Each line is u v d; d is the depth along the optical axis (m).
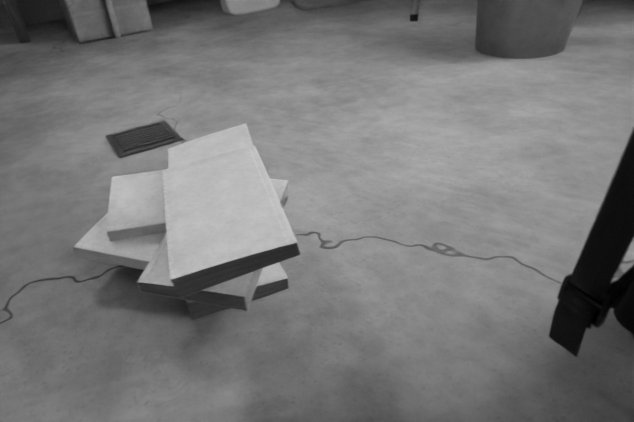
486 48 1.093
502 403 0.345
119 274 0.519
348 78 1.046
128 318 0.458
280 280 0.461
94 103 1.060
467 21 1.414
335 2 1.850
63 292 0.501
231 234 0.381
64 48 1.626
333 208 0.594
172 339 0.429
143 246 0.486
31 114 1.033
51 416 0.371
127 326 0.449
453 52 1.144
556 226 0.520
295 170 0.692
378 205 0.590
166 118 0.933
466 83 0.946
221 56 1.325
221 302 0.405
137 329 0.444
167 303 0.471
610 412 0.332
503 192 0.589
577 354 0.342
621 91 0.834
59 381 0.400
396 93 0.934
